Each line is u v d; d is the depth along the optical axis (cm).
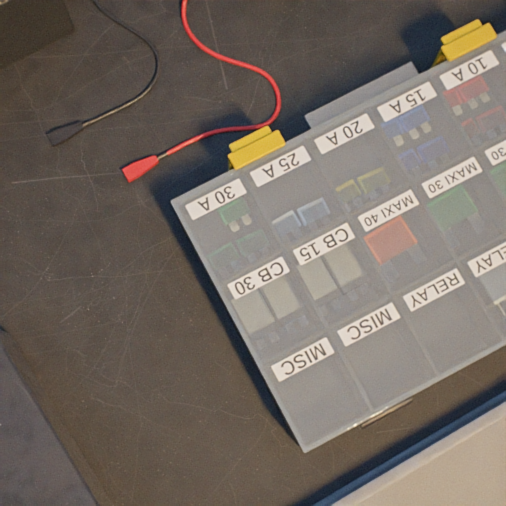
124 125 66.1
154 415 62.4
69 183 65.3
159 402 62.6
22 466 57.1
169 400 62.6
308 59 66.9
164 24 67.4
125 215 64.9
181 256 64.4
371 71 66.8
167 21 67.5
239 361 63.1
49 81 66.7
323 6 67.7
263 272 59.7
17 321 63.6
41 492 56.9
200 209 60.4
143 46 67.1
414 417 62.4
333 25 67.4
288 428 60.9
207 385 62.8
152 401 62.6
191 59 66.9
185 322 63.5
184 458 61.9
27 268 64.2
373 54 67.0
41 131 66.0
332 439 62.1
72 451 59.1
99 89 66.6
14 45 64.6
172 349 63.2
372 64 66.8
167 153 65.4
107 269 64.2
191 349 63.2
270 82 66.4
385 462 62.1
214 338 63.3
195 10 67.6
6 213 64.9
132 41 67.2
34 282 64.1
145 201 65.1
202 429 62.2
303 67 66.8
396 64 66.8
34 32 64.4
